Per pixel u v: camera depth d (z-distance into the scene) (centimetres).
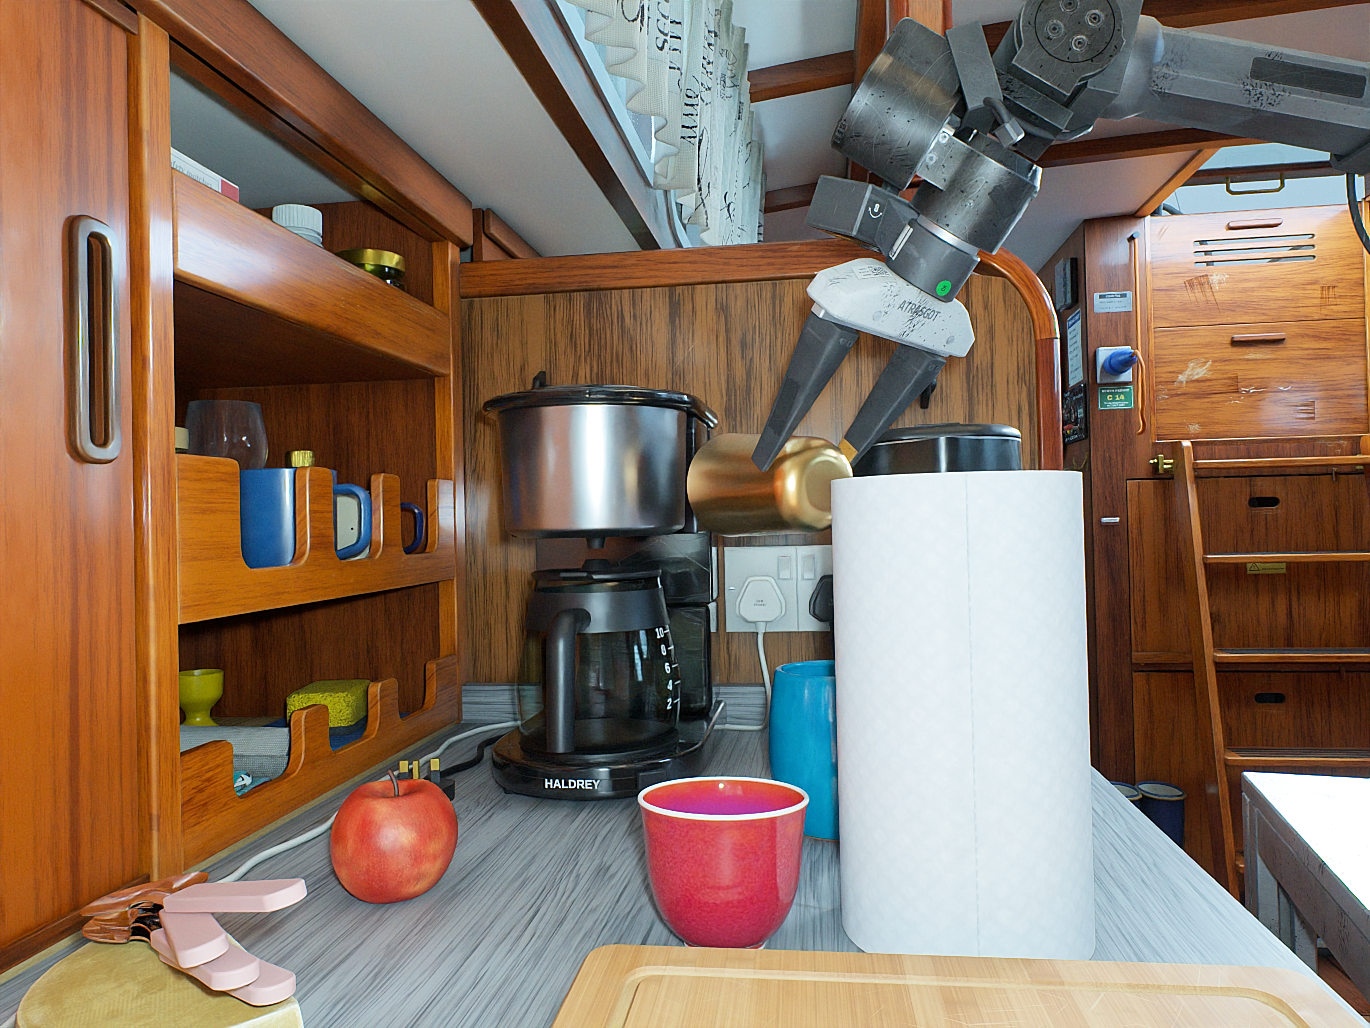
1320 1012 35.5
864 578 45.5
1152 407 265.8
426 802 54.0
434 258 101.2
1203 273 265.3
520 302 102.9
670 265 99.9
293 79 68.4
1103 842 60.4
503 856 60.4
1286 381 261.9
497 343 103.2
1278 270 262.5
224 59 61.0
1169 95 53.0
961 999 37.0
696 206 113.9
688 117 101.3
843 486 47.0
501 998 42.3
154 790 55.0
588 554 89.0
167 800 55.9
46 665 48.4
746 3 139.8
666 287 100.5
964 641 42.7
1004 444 75.5
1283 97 51.9
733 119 135.9
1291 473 260.3
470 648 103.3
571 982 43.6
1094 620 268.9
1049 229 276.9
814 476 60.9
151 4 54.4
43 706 48.2
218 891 32.8
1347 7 158.6
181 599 57.6
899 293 55.0
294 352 84.9
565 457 71.4
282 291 69.3
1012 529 42.7
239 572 63.4
